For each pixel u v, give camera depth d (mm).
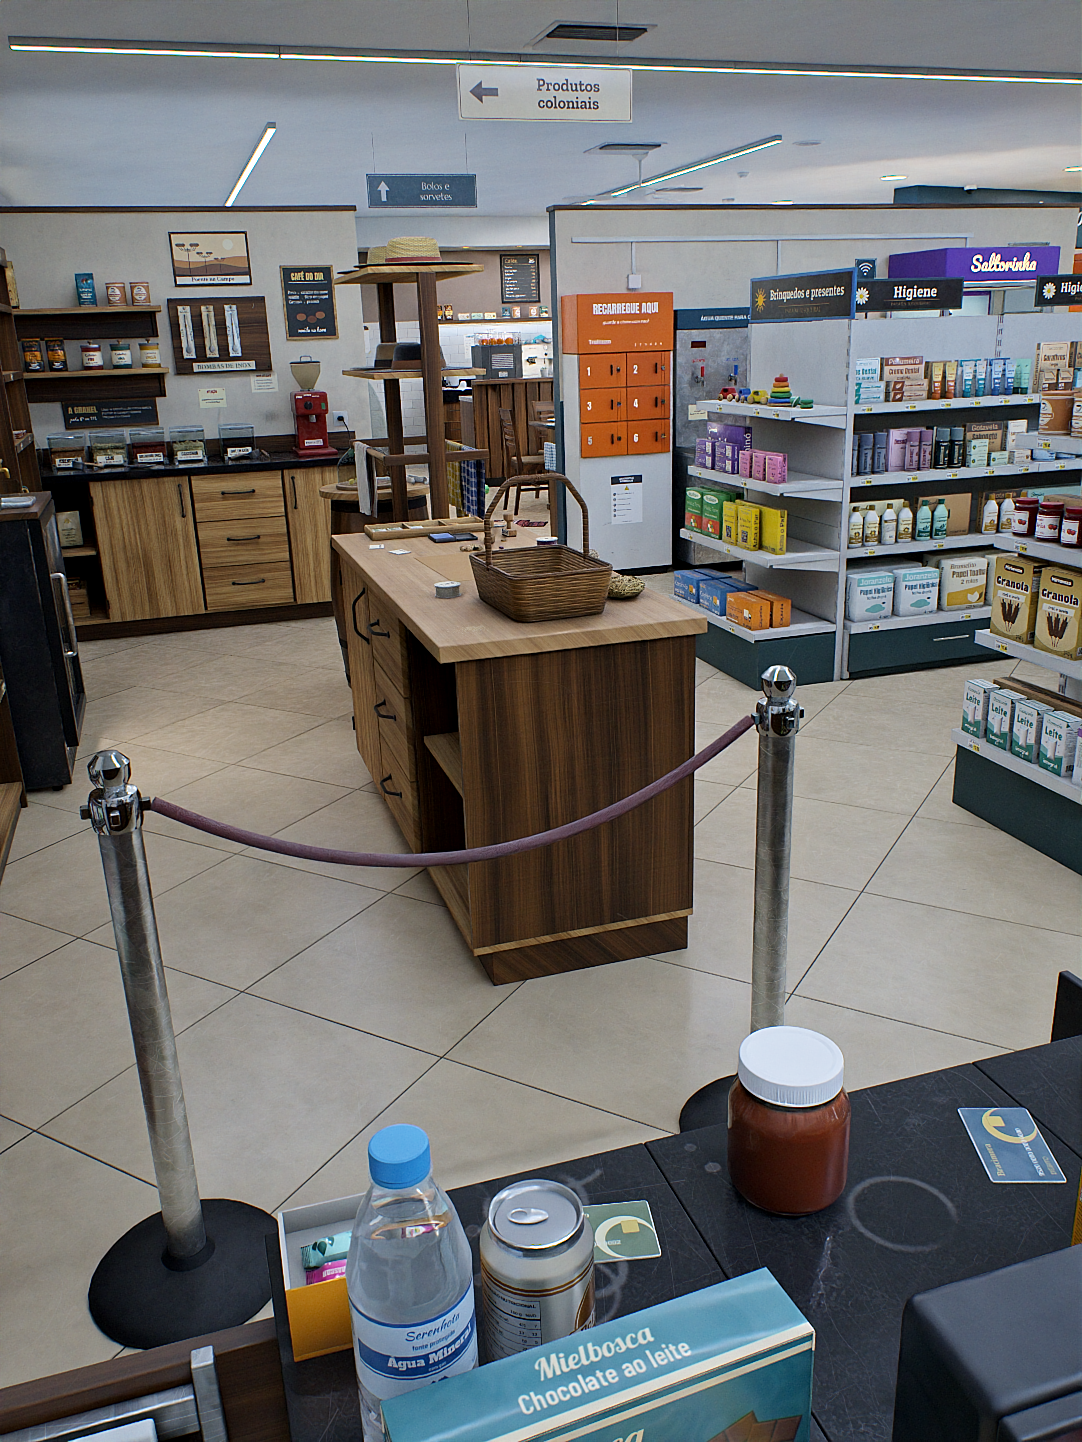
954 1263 781
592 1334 586
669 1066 2537
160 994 1826
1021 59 5915
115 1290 1945
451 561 3472
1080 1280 572
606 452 7203
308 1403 695
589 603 2736
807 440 5158
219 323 6563
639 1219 827
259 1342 776
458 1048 2627
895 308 5241
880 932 3061
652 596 2932
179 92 5995
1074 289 5491
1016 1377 521
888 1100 946
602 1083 2487
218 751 4591
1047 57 5890
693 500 5591
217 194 10170
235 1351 772
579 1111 2401
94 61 5282
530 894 2811
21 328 6289
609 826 2822
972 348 5394
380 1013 2774
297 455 6617
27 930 3228
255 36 4947
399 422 4797
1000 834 3613
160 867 3589
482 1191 861
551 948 2886
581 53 5456
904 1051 2560
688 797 2866
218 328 6569
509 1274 646
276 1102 2463
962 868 3400
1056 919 3095
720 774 4176
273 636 6347
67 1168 2287
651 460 7326
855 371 4785
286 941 3121
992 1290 568
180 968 3004
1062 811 3368
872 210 7579
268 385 6770
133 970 1793
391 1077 2533
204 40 4983
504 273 13803
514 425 9992
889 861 3460
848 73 5914
